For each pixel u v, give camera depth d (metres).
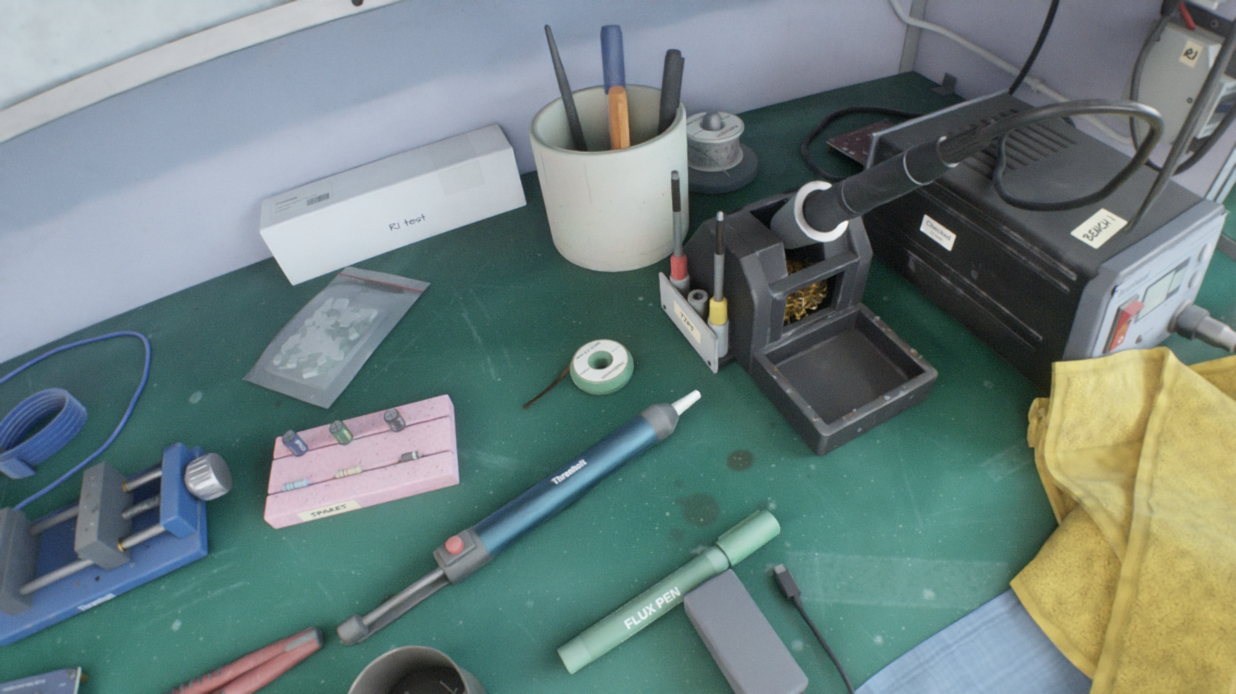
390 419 0.347
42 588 0.298
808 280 0.336
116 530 0.306
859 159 0.519
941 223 0.360
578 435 0.360
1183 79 0.362
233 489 0.352
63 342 0.470
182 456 0.337
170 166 0.430
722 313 0.353
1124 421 0.305
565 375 0.392
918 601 0.276
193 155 0.433
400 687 0.265
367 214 0.472
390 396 0.393
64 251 0.431
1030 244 0.306
